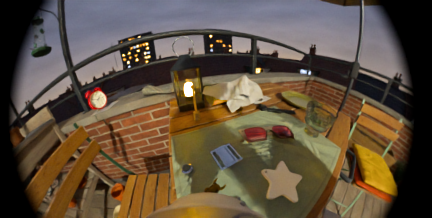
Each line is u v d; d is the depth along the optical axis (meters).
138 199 0.271
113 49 0.357
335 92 0.767
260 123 0.261
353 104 0.534
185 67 0.277
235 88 0.323
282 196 0.099
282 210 0.081
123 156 0.554
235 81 0.358
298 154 0.154
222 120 0.291
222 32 0.554
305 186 0.098
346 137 0.142
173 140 0.228
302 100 0.369
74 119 0.322
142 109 0.477
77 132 0.180
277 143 0.191
